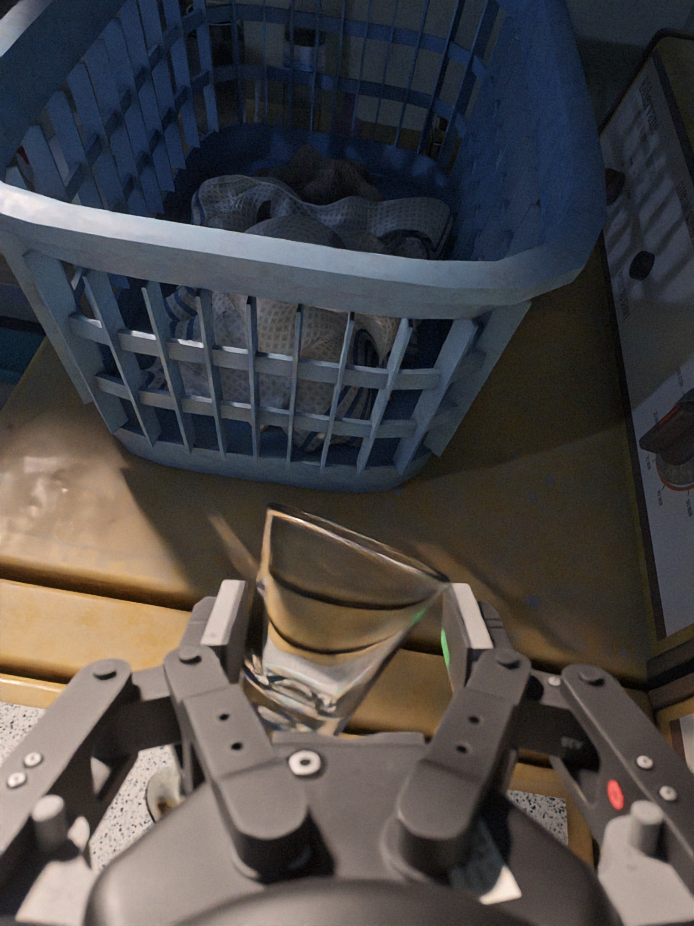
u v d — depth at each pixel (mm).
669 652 471
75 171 494
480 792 112
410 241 681
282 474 526
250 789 110
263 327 506
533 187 480
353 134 833
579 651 492
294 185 684
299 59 763
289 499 541
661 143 705
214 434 561
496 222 554
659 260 642
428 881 103
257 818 105
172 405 458
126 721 151
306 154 677
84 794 133
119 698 146
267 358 404
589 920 99
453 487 567
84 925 99
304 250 316
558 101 460
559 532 552
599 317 722
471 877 105
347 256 317
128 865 106
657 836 116
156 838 111
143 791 401
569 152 414
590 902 102
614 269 730
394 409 600
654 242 661
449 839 102
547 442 608
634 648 498
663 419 510
